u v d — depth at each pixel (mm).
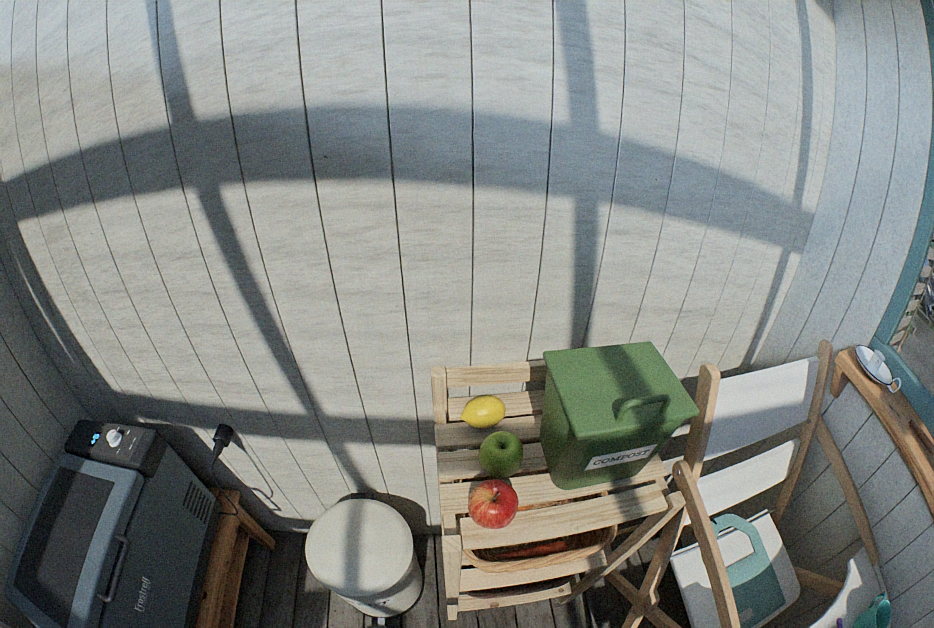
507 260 555
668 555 504
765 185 471
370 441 804
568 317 627
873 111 231
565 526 461
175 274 525
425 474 902
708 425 454
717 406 475
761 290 616
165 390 688
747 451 753
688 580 487
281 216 489
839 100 315
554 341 657
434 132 437
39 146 327
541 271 569
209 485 948
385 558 724
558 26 350
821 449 478
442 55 376
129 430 625
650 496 479
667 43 348
